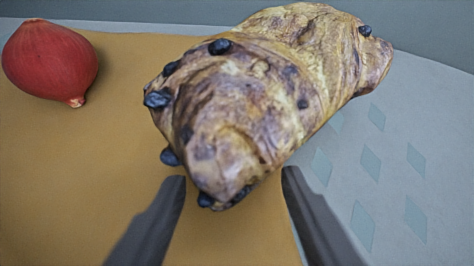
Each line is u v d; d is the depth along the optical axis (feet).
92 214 0.639
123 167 0.720
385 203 0.770
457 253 0.712
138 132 0.791
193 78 0.452
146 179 0.709
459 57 1.928
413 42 1.700
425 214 0.767
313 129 0.477
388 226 0.730
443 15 1.499
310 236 0.298
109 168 0.713
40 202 0.638
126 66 0.942
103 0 1.167
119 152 0.744
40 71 0.678
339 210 0.737
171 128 0.425
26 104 0.793
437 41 1.719
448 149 0.929
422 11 1.451
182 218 0.663
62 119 0.780
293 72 0.461
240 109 0.400
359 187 0.789
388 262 0.673
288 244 0.662
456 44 1.773
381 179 0.817
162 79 0.489
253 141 0.398
